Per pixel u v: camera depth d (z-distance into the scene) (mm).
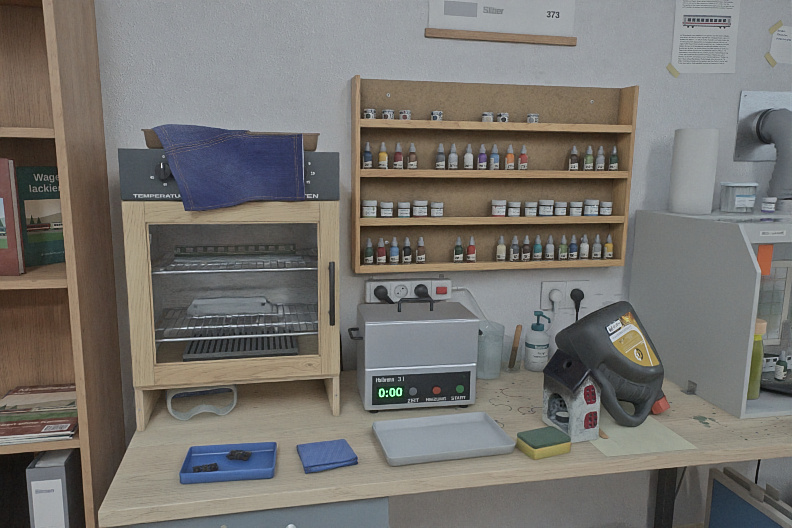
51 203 1414
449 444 1286
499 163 1748
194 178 1247
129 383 1645
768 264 1489
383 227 1709
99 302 1426
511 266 1732
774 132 1827
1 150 1465
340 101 1632
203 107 1564
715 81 1852
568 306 1870
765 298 1837
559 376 1336
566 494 1998
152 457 1224
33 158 1482
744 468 2131
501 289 1825
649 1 1765
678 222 1638
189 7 1518
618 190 1807
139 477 1149
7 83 1444
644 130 1832
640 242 1803
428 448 1267
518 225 1793
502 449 1243
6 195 1255
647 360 1397
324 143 1642
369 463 1208
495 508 1951
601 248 1862
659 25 1784
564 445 1254
